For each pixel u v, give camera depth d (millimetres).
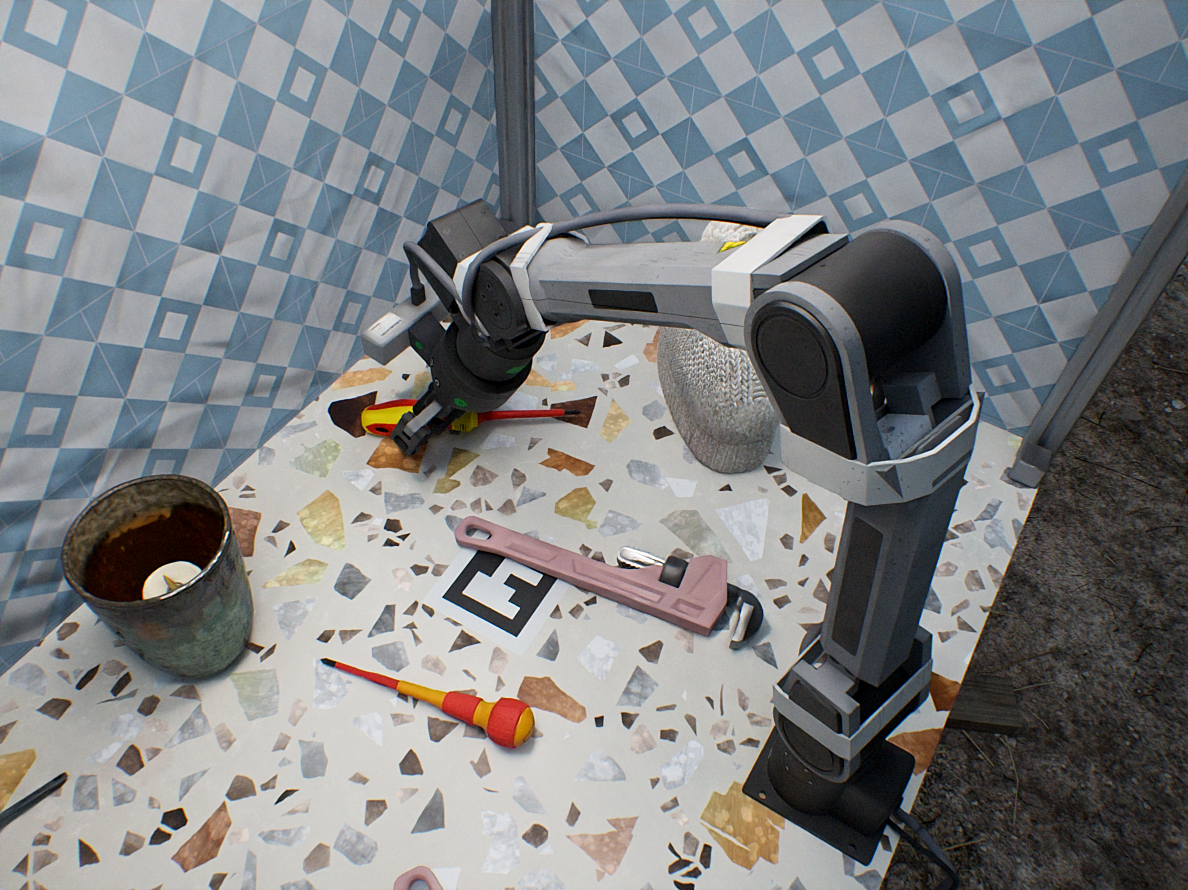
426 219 949
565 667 746
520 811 673
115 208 630
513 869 648
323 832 659
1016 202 770
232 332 779
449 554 810
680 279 482
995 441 916
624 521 839
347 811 669
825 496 865
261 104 700
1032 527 1809
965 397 449
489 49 916
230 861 644
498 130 986
